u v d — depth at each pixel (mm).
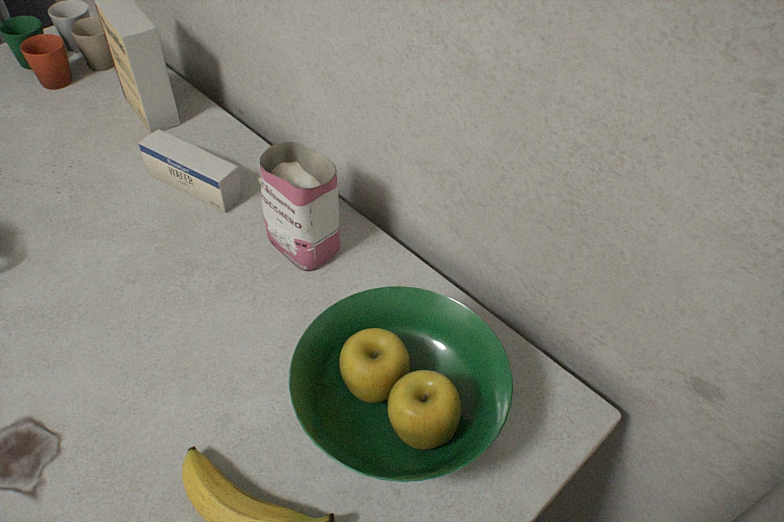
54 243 873
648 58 511
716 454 688
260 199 941
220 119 1061
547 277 737
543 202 679
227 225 905
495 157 696
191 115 1066
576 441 708
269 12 867
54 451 682
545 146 637
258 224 908
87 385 734
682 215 564
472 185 749
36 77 1122
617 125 564
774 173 486
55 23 1132
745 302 564
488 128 681
